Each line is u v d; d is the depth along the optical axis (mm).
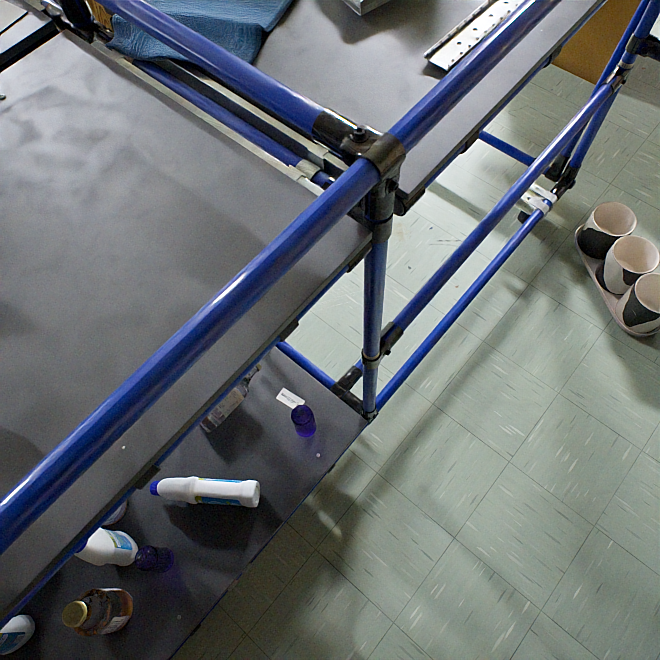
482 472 1314
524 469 1312
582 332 1458
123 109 638
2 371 501
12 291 537
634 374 1401
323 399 1251
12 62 715
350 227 551
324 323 1506
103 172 598
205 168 593
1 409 485
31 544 434
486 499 1287
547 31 660
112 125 628
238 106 647
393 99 624
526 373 1416
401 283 1549
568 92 1834
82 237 562
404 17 684
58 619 1082
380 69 646
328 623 1192
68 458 383
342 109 621
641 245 1449
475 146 1753
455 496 1293
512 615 1181
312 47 668
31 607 1094
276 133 633
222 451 1211
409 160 584
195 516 1154
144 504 1170
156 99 643
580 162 1435
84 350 506
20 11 723
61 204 582
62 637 1068
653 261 1426
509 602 1192
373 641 1173
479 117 606
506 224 1618
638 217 1606
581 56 1803
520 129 1774
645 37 1105
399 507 1289
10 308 529
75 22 716
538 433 1348
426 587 1213
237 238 552
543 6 568
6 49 695
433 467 1325
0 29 709
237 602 1218
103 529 1046
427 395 1403
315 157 606
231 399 1196
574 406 1372
